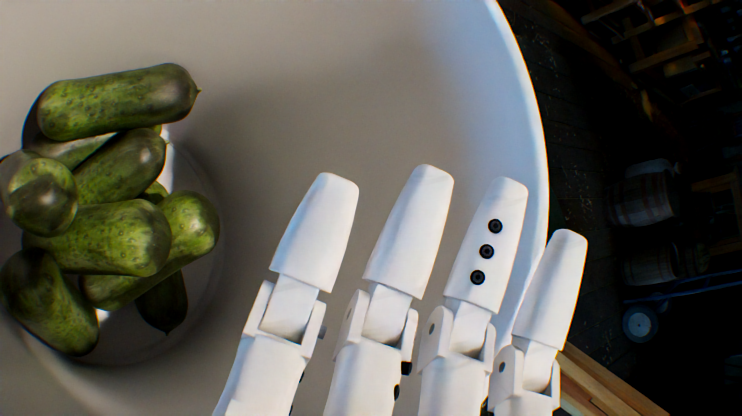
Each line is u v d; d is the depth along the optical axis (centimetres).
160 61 38.0
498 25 24.2
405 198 11.1
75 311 32.4
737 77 505.1
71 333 32.4
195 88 38.2
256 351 9.0
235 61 37.0
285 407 8.6
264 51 35.1
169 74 35.8
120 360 41.3
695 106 595.4
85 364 37.2
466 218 25.8
